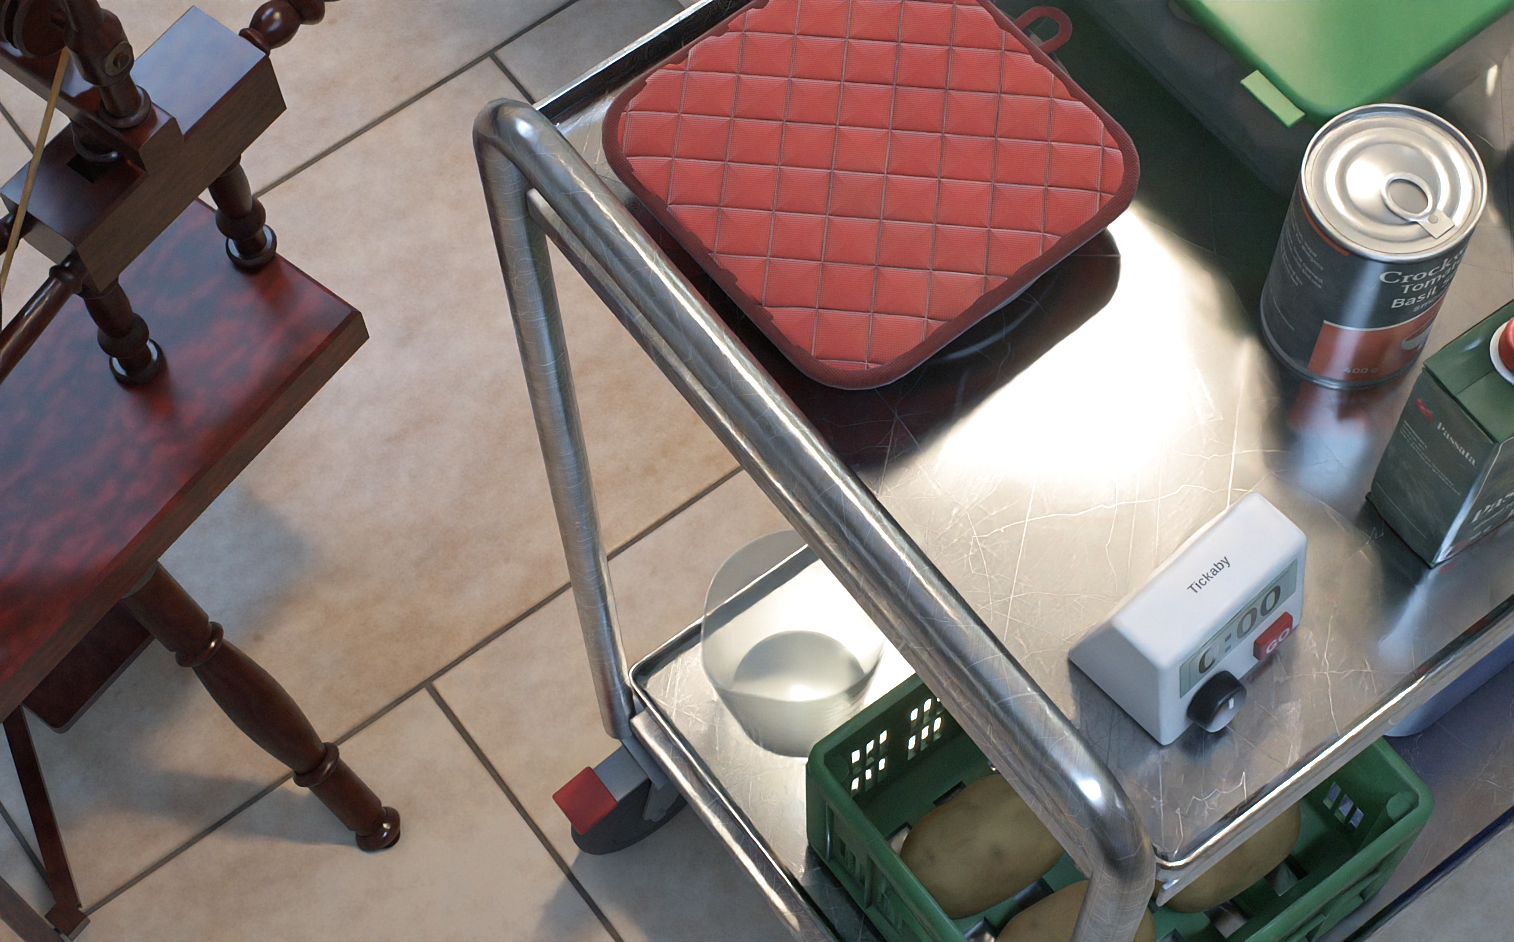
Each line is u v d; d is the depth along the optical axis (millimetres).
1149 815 1048
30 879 1983
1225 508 1107
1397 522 1092
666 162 1133
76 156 1646
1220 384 1133
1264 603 1031
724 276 1109
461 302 2197
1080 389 1133
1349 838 1742
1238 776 1054
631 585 2078
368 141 2269
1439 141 1059
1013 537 1103
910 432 1126
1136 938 1670
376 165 2258
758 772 1797
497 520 2107
